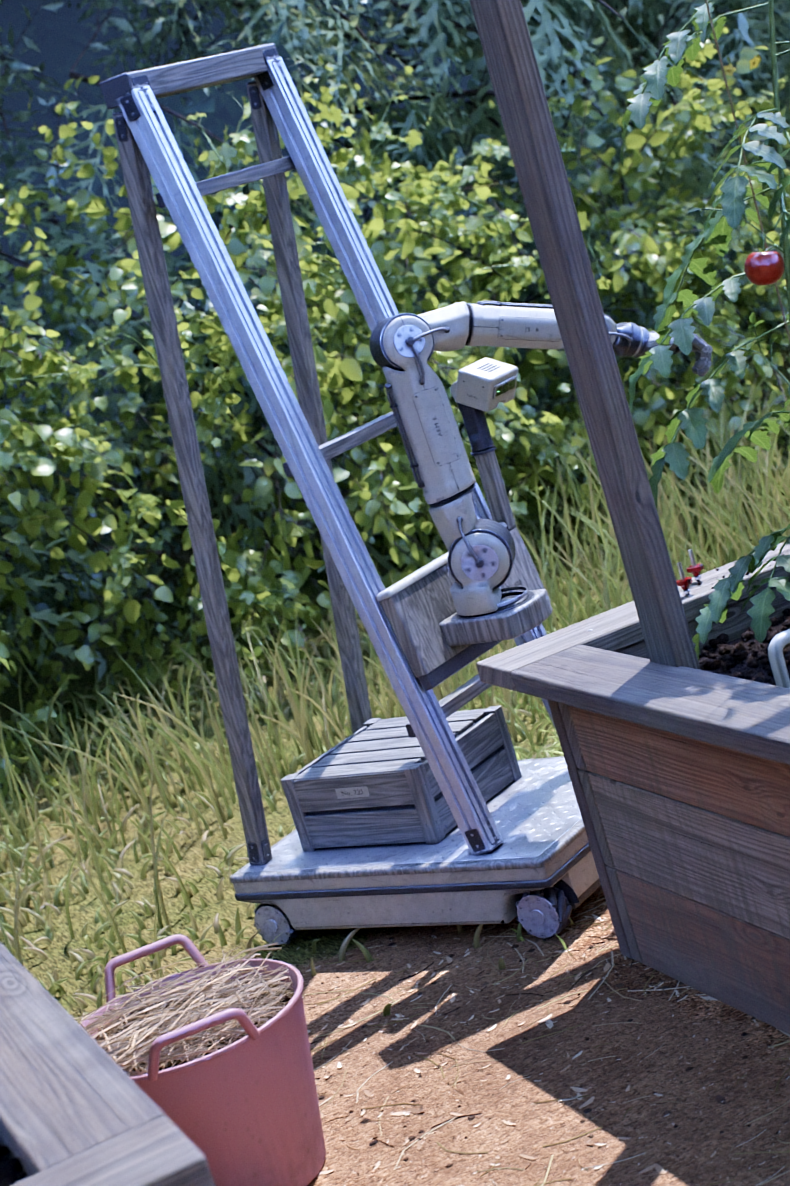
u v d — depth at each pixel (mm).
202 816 5283
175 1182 2108
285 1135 3266
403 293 6987
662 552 3310
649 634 3386
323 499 3960
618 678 3373
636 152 7146
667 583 3317
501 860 3974
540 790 4311
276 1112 3247
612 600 6131
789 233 7850
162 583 6613
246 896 4340
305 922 4282
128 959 3519
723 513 6161
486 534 3959
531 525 7198
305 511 7476
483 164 7217
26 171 7470
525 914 3997
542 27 7846
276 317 7283
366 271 4257
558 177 3189
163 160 3898
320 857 4299
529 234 7487
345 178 7083
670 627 3326
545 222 3225
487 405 4173
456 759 4032
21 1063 2504
